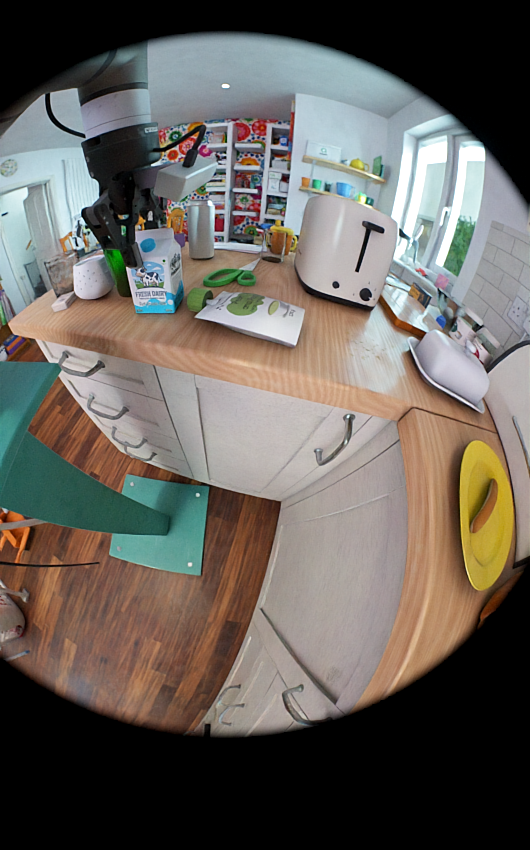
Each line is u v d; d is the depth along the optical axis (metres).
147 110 0.056
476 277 0.301
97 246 1.549
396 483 0.200
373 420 0.271
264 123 1.053
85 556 0.619
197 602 0.553
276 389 0.225
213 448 0.523
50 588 0.429
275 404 0.308
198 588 0.602
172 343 0.228
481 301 0.302
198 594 0.581
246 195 1.920
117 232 0.147
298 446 0.401
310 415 0.317
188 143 1.412
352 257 0.252
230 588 0.607
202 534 0.769
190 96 0.554
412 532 0.109
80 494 0.255
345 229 0.224
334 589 0.210
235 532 0.790
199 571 0.650
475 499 0.083
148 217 0.197
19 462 0.146
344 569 0.222
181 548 0.718
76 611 0.390
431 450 0.137
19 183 0.701
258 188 1.810
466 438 0.139
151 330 0.245
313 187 1.066
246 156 1.488
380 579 0.137
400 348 0.251
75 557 0.600
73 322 0.267
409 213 0.743
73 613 0.375
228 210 1.921
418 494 0.125
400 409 0.188
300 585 0.323
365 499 0.259
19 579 0.376
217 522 0.821
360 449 0.332
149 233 0.208
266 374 0.212
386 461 0.241
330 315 0.293
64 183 1.273
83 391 0.520
